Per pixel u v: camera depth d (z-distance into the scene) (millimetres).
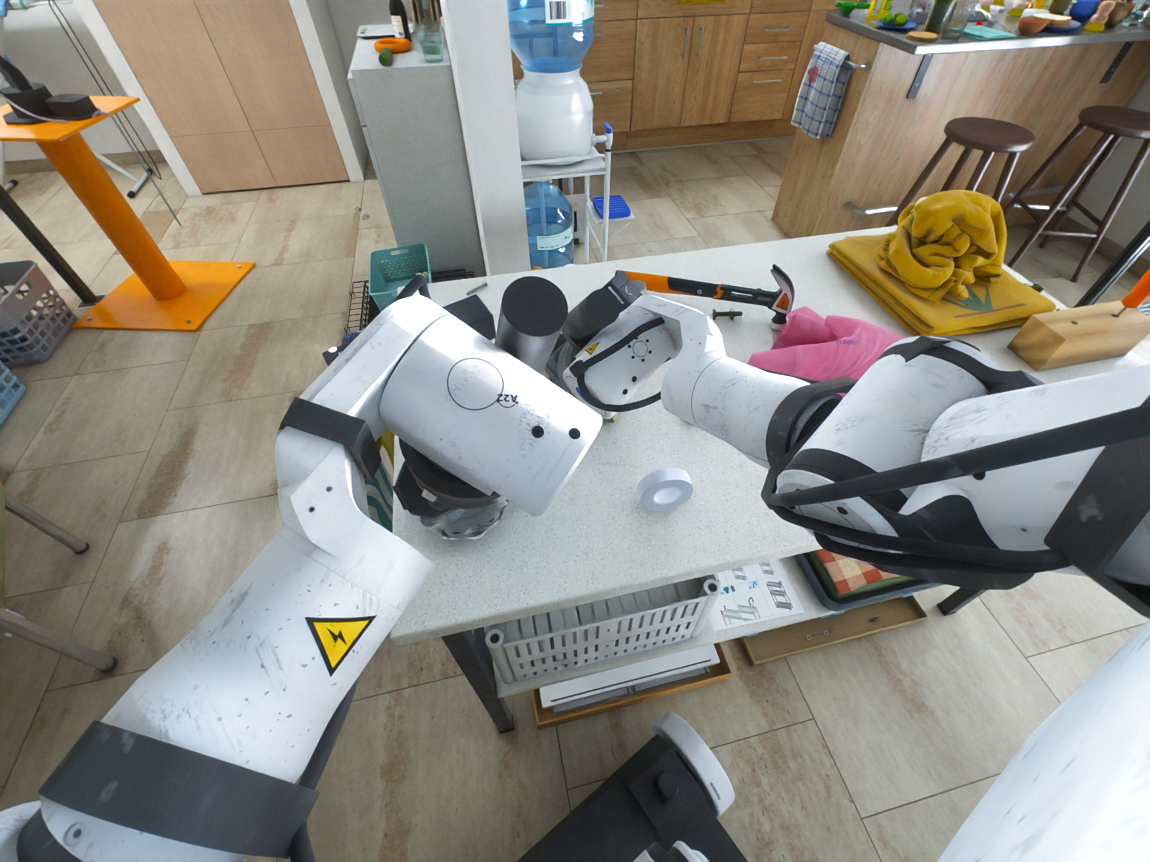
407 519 673
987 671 1262
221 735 171
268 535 1507
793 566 1103
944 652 1292
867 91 2058
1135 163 2089
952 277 926
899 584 1056
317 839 1042
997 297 956
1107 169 2510
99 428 1785
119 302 2266
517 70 2929
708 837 914
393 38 1917
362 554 202
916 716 1195
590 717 1191
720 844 908
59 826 156
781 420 346
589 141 1682
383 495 803
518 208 1346
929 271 929
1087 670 1264
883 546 255
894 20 1932
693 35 3003
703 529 664
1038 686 1239
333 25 3032
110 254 2561
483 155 1231
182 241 2650
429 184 2053
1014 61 2107
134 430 1779
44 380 1947
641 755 982
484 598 601
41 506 1571
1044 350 853
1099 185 2552
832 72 2086
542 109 1548
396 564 210
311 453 208
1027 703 1214
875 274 995
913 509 252
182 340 2110
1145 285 808
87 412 1836
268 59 2627
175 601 1373
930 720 1190
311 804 201
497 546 647
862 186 2381
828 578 1050
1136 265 2462
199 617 1344
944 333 914
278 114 2806
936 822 1064
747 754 1143
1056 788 70
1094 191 2577
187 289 2336
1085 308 876
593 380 462
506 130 1202
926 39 1809
